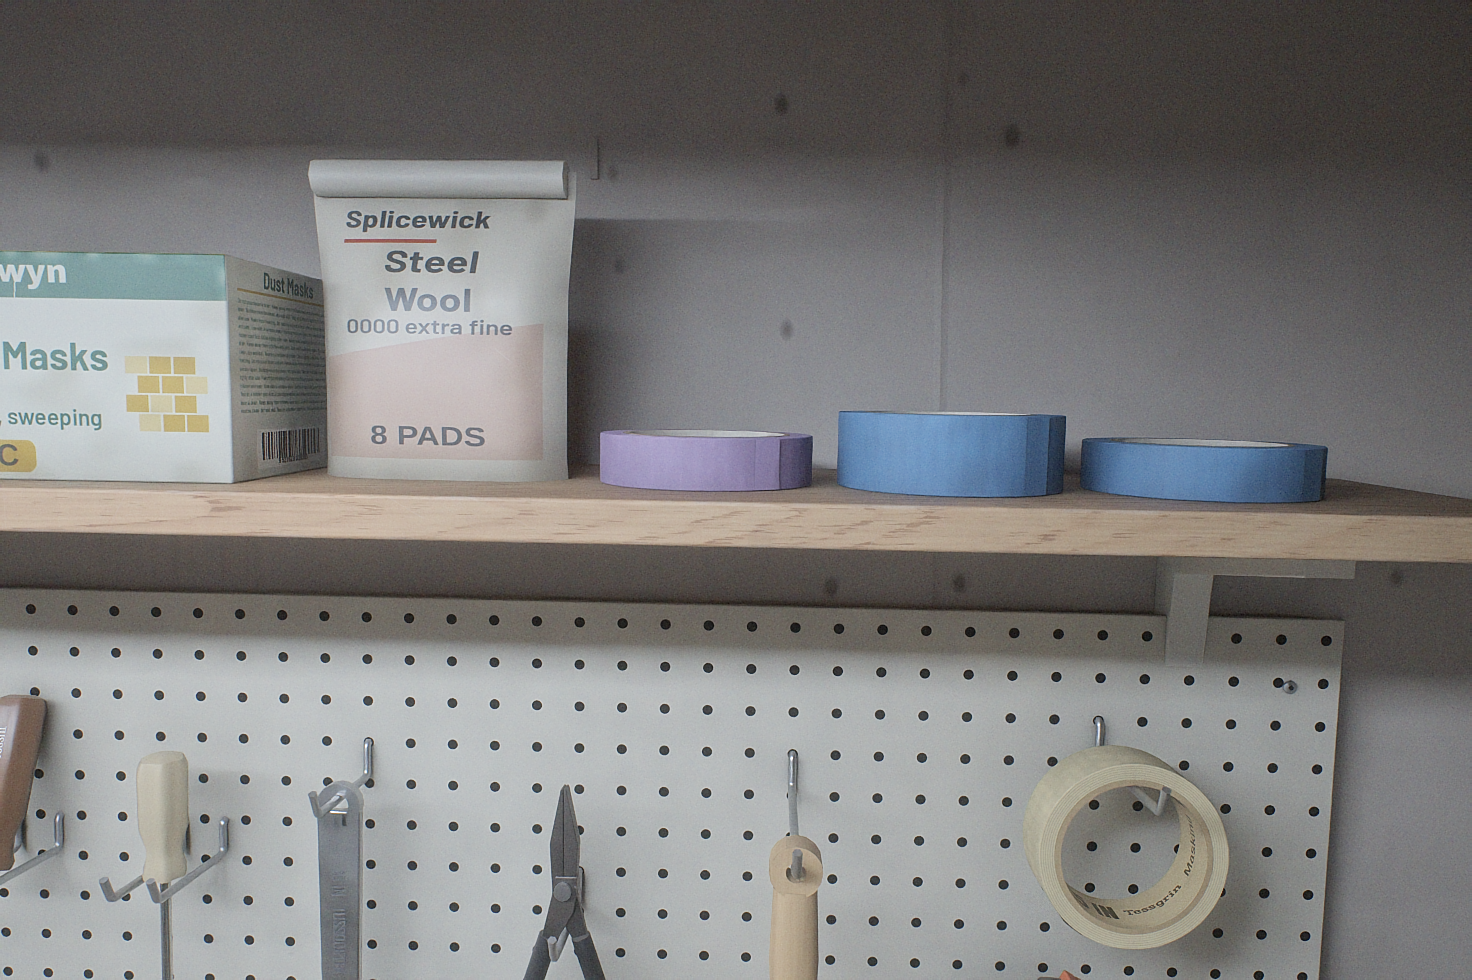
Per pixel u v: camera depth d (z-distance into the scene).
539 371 0.491
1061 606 0.622
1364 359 0.602
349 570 0.635
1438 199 0.592
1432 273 0.596
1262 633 0.597
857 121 0.599
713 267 0.610
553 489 0.459
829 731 0.611
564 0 0.598
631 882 0.624
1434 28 0.583
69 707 0.626
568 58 0.601
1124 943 0.544
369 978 0.636
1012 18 0.591
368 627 0.615
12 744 0.598
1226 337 0.603
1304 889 0.610
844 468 0.492
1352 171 0.592
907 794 0.613
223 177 0.614
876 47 0.595
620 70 0.601
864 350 0.611
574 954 0.630
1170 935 0.543
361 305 0.489
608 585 0.630
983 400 0.612
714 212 0.607
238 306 0.461
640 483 0.468
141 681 0.623
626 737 0.616
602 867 0.624
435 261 0.489
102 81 0.612
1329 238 0.596
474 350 0.484
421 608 0.613
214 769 0.627
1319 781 0.604
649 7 0.597
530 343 0.488
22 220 0.621
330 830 0.580
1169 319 0.603
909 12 0.592
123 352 0.452
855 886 0.620
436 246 0.492
